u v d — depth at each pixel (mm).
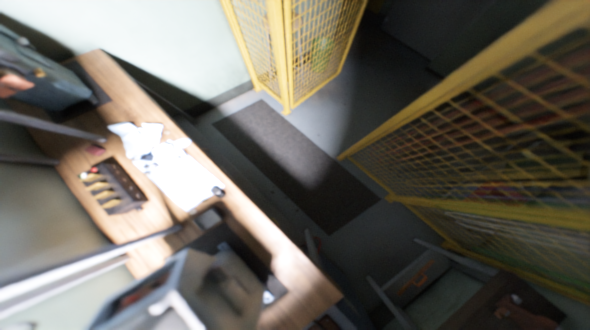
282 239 508
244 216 524
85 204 526
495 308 611
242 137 1363
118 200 470
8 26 550
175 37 831
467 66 330
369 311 1057
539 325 511
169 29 790
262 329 446
